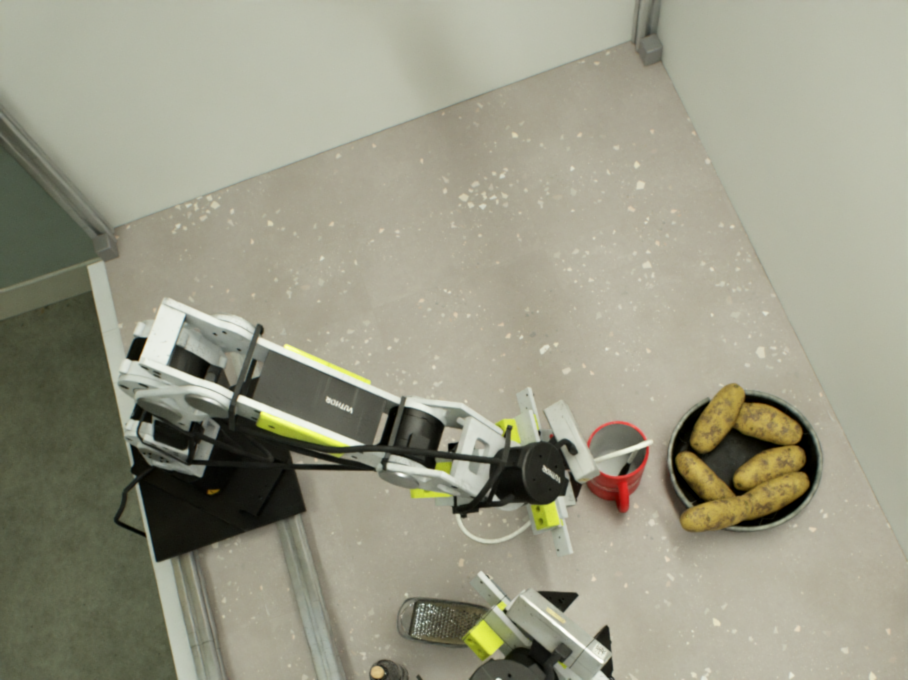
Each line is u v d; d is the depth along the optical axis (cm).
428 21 103.3
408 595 100.7
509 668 52.9
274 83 104.7
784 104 86.9
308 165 118.1
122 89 98.7
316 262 114.0
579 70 116.7
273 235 115.9
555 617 59.3
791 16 80.0
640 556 98.5
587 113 114.7
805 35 78.8
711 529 90.2
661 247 108.3
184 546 101.9
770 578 96.0
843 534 96.3
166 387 65.1
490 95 117.4
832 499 97.5
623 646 96.1
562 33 111.8
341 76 107.0
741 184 103.7
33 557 194.2
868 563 95.1
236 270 115.2
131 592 189.0
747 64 91.8
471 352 107.8
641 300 106.7
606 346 105.7
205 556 105.1
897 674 91.8
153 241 118.1
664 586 97.3
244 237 116.4
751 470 94.7
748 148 98.5
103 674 185.0
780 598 95.3
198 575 103.3
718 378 102.9
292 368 64.9
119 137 105.0
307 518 104.7
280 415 64.0
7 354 209.1
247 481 101.9
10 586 193.0
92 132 103.1
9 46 89.5
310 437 65.6
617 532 99.5
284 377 64.5
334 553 103.2
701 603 96.3
